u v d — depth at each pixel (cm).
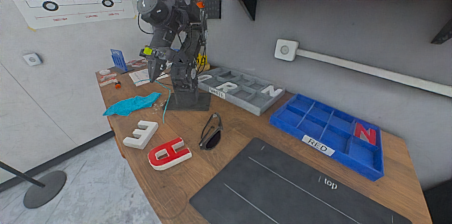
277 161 31.7
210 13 71.1
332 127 38.8
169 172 29.9
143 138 35.8
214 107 51.4
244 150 34.8
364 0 29.9
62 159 119.4
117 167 121.2
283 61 58.6
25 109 83.8
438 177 31.9
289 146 35.9
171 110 49.9
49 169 111.2
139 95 60.1
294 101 54.8
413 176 25.2
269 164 31.1
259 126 42.9
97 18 94.6
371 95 39.3
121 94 61.6
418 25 24.7
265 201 24.1
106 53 113.3
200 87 63.7
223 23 70.6
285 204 23.3
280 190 25.7
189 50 44.9
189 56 44.0
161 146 33.8
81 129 124.6
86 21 90.3
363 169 26.3
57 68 90.2
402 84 31.9
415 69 28.5
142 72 87.2
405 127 35.0
